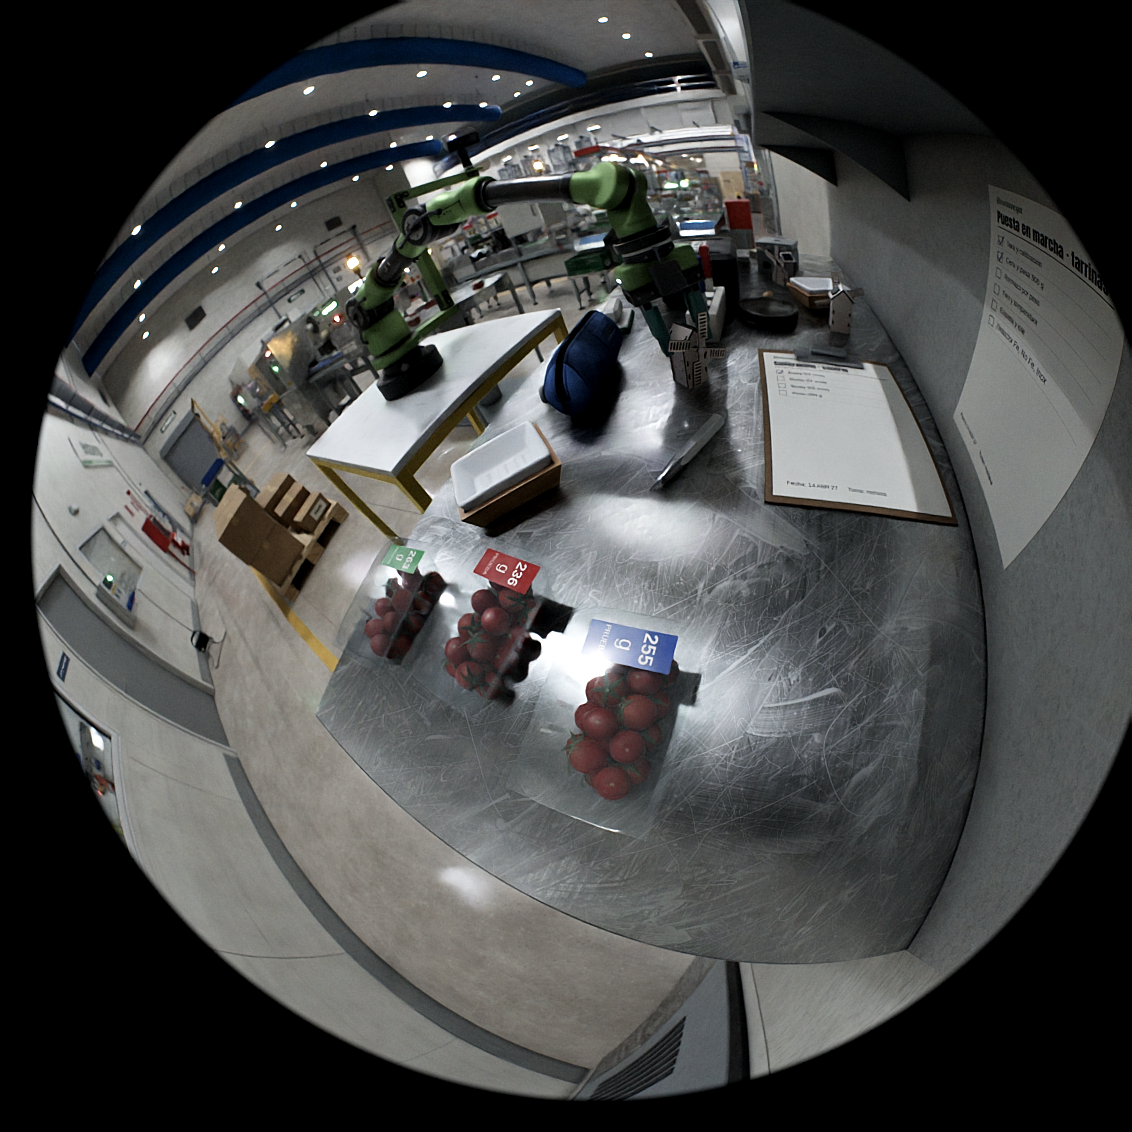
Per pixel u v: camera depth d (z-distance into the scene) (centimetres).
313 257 1110.8
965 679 16.0
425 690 29.4
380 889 72.7
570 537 35.5
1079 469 5.8
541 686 27.3
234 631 196.0
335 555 199.6
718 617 26.8
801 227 137.9
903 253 28.2
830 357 41.0
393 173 1109.5
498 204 31.0
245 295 848.7
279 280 993.9
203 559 352.7
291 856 77.6
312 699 136.3
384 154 758.2
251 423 1146.6
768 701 21.9
